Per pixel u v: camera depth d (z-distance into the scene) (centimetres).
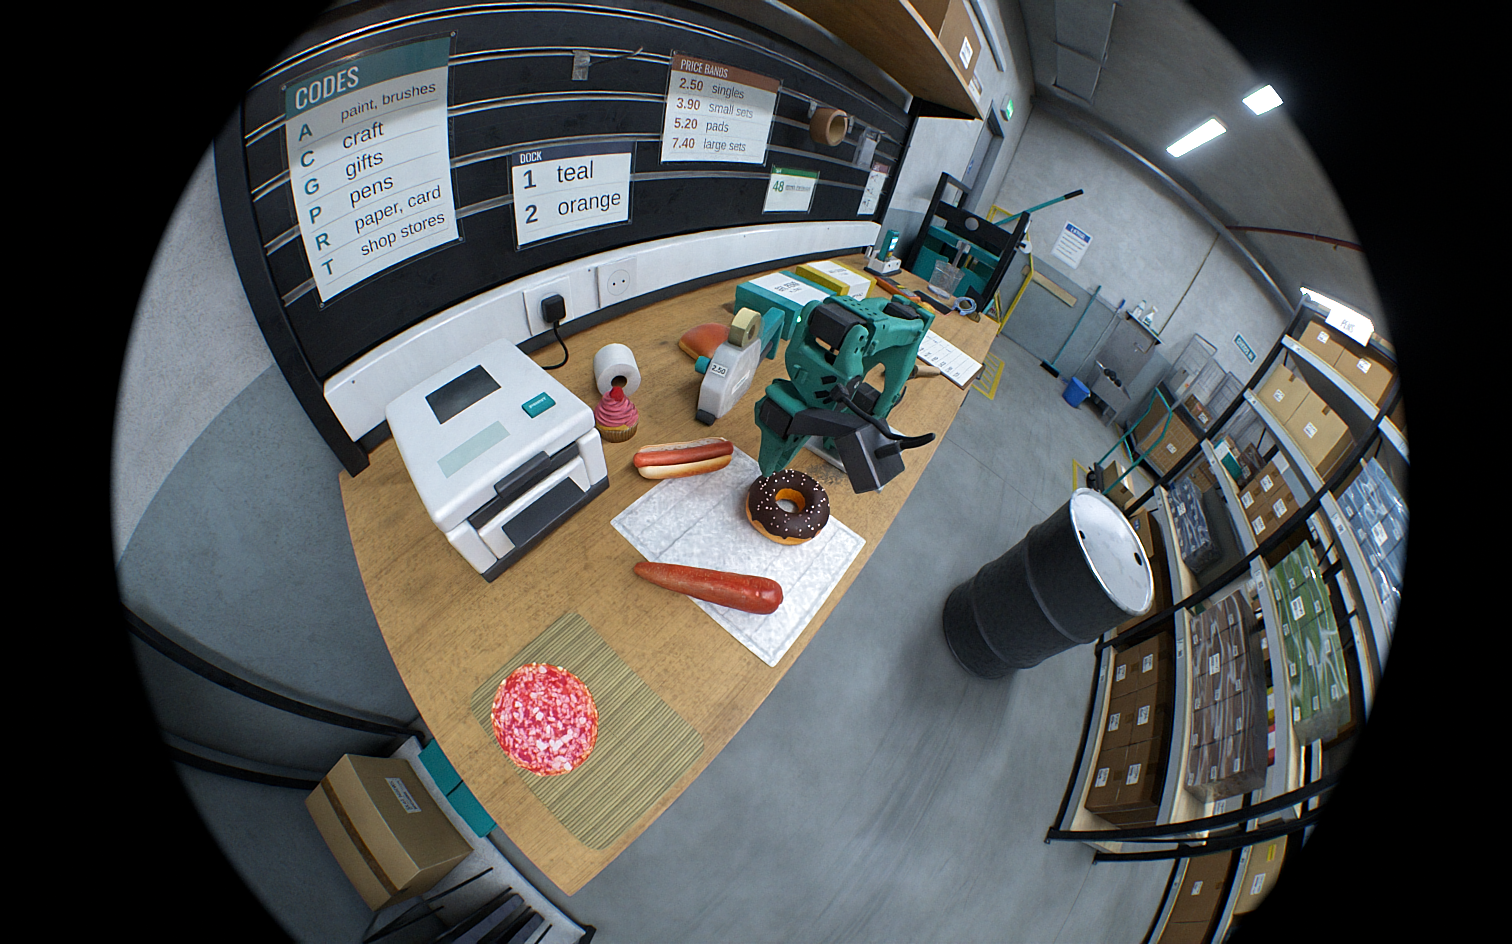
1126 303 257.7
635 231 56.5
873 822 88.5
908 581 148.9
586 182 42.2
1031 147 225.2
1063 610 84.9
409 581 31.0
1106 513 93.9
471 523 27.8
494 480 27.9
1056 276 302.5
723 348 49.9
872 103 70.2
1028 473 216.0
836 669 121.6
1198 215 130.4
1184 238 160.6
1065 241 270.4
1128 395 289.5
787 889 71.8
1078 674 130.0
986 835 84.1
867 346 27.2
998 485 200.4
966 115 75.9
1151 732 73.8
